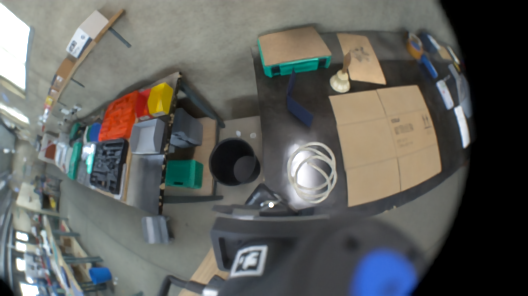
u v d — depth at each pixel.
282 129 0.490
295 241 0.083
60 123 1.804
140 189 0.672
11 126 2.858
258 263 0.072
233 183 1.025
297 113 0.459
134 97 0.920
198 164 1.156
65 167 1.319
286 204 0.174
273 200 0.178
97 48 0.683
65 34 0.520
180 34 0.663
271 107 0.539
